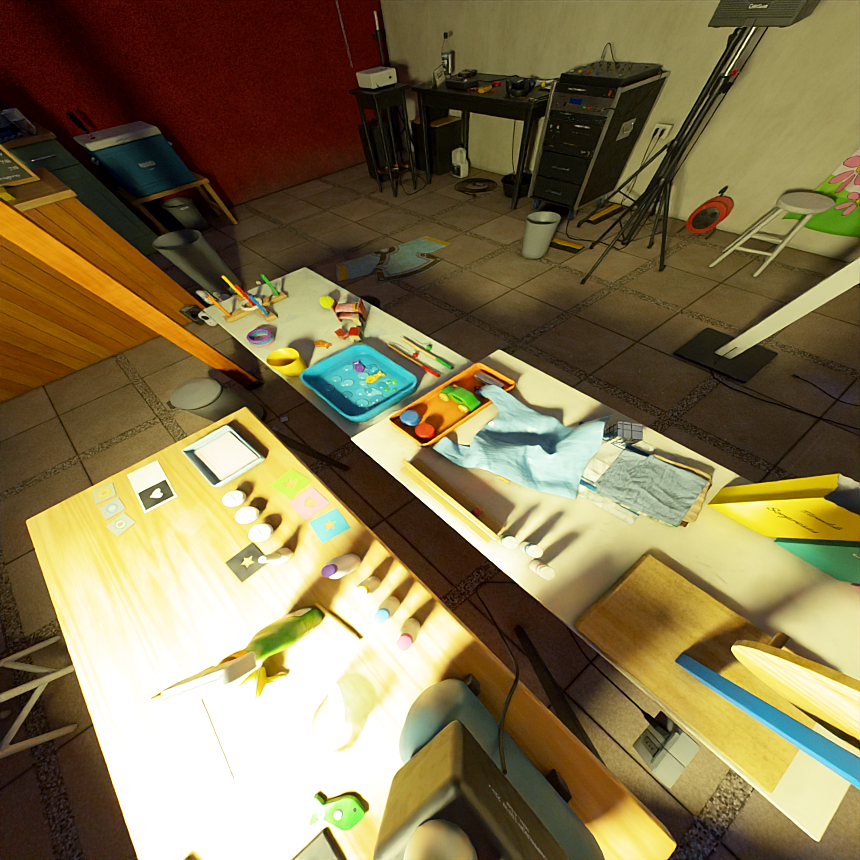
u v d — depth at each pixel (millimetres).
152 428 1692
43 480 1560
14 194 1386
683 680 460
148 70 2232
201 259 1992
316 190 3238
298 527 606
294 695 469
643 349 1755
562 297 2046
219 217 3050
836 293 1177
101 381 1917
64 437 1700
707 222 2189
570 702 983
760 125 1844
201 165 2781
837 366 1604
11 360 1744
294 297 1331
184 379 1877
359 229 2725
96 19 1972
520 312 1995
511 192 2791
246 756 436
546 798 334
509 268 2261
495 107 2190
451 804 253
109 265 1674
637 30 1870
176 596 554
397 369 1020
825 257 2082
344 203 3028
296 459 688
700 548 571
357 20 2654
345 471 1473
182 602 548
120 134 2143
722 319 1839
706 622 495
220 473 673
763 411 1492
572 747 419
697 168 2165
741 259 2132
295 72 2676
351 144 3347
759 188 2045
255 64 2508
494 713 443
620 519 608
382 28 2784
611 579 555
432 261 2369
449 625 503
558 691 678
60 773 977
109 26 2016
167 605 547
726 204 2125
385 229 2695
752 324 1801
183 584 564
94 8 1940
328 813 397
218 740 447
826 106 1654
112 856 876
